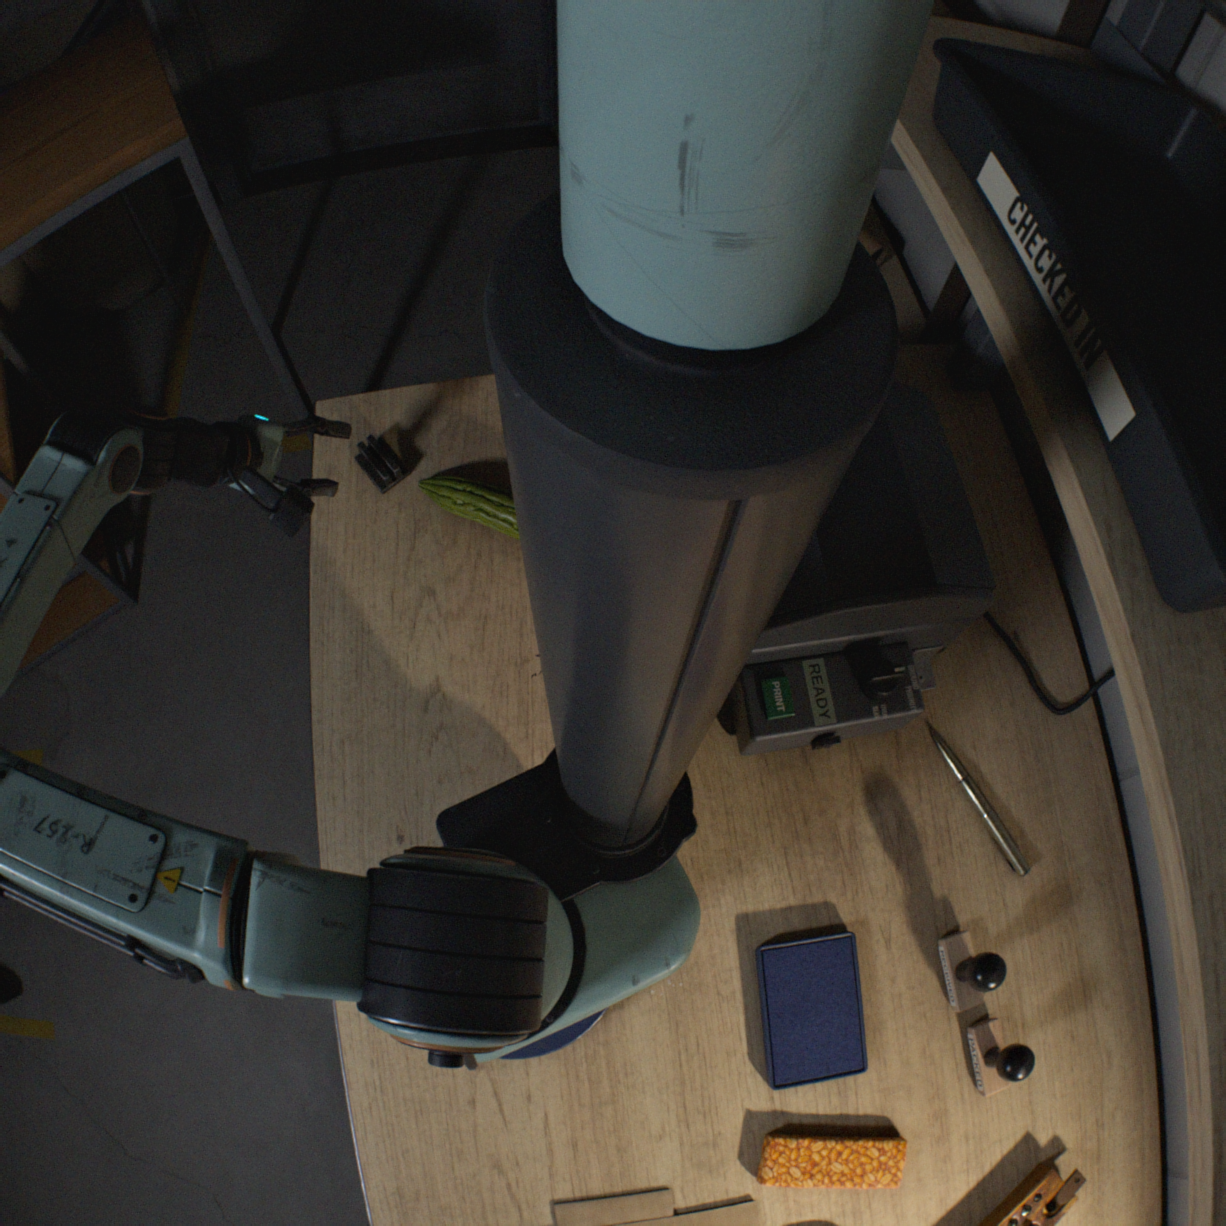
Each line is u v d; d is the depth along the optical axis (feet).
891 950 1.977
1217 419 0.998
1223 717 0.837
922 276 3.055
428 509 2.393
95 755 4.954
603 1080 1.844
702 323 0.260
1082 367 0.955
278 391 6.056
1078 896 2.024
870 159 0.209
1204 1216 0.611
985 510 2.461
